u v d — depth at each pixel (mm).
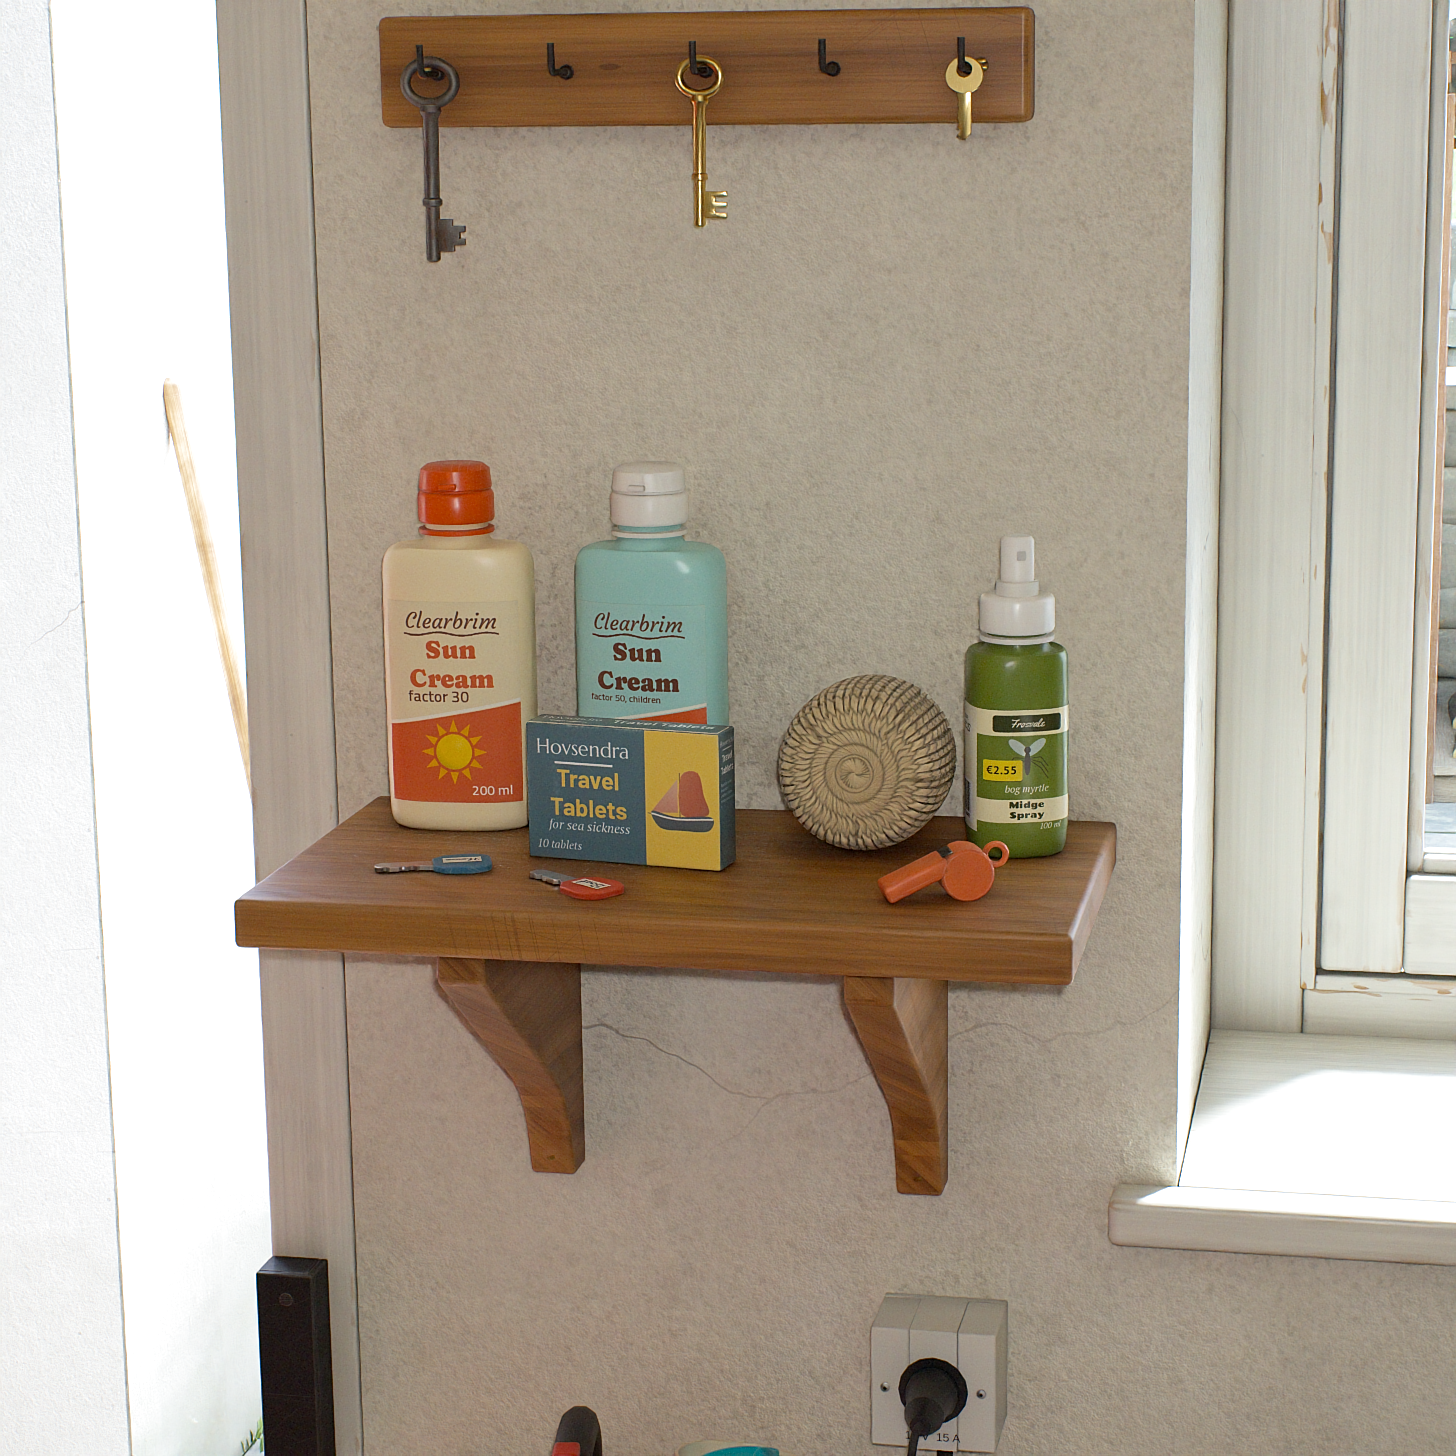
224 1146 3759
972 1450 1512
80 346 3294
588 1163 1571
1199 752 1589
